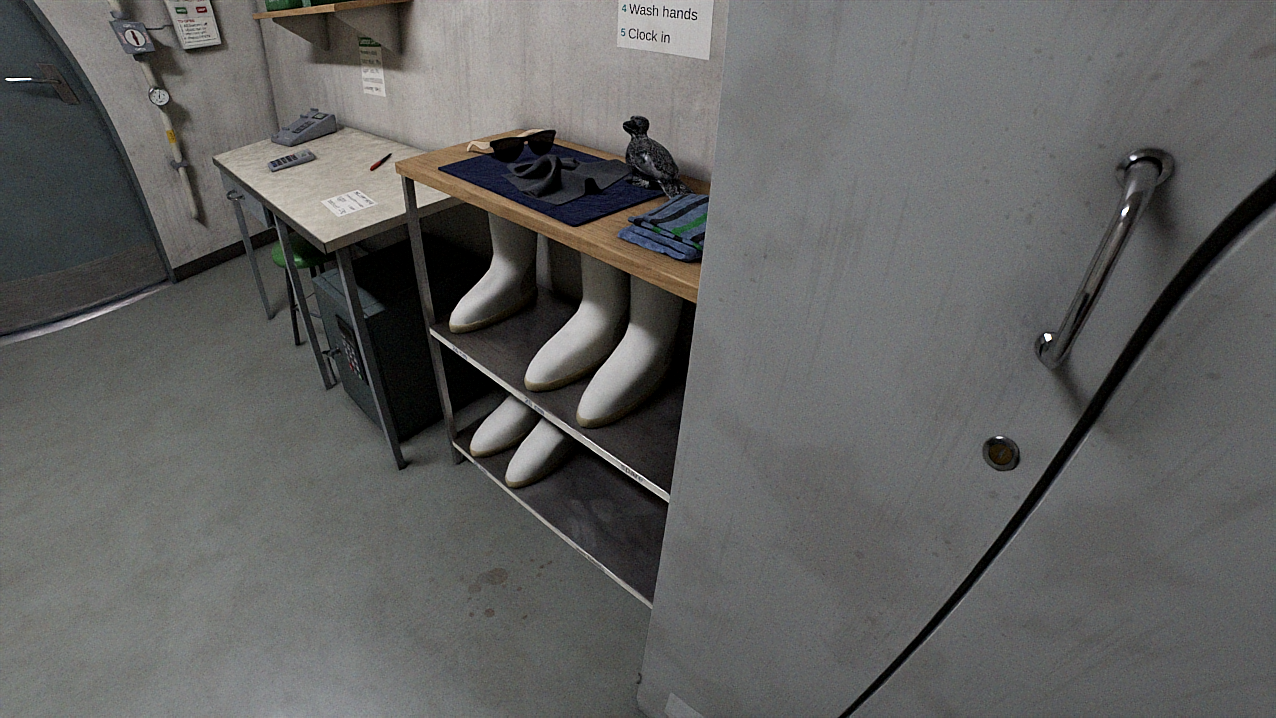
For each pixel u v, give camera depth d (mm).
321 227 1171
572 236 810
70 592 1142
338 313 1478
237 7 2101
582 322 1165
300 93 2154
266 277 2476
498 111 1318
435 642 1163
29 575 1175
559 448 1460
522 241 1284
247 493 1452
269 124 2490
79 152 1957
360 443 1650
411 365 1566
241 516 1384
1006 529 361
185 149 2214
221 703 976
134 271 2307
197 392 1788
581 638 1197
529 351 1254
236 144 2402
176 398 1754
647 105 1022
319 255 1752
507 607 1251
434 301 1534
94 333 2068
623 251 765
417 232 1180
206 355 1968
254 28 2200
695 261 749
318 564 1295
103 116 1917
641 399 1112
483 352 1246
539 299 1431
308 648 1108
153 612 1117
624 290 1151
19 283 1987
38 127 1853
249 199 1526
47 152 1893
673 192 897
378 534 1390
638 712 1058
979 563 388
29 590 1146
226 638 1093
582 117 1146
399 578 1290
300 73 2075
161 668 1018
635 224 780
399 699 1042
